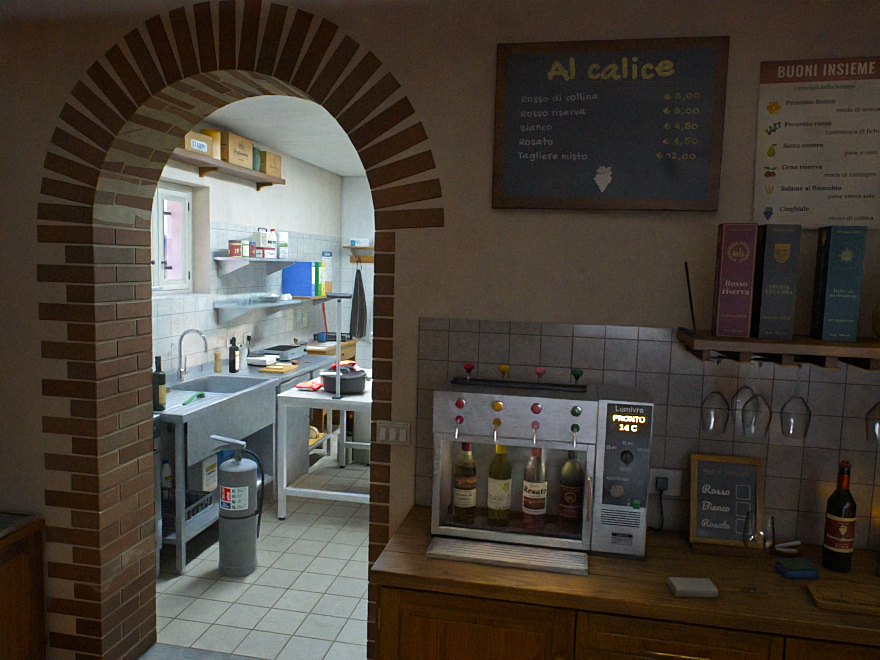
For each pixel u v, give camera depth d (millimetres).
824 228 1913
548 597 1746
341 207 7631
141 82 2395
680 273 2103
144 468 2864
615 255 2136
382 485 2358
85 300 2519
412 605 1865
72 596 2657
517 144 2141
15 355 2605
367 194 7558
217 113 4467
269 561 3849
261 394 4467
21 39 2473
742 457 2052
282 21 2273
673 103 2040
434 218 2234
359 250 7635
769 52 1997
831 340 1893
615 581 1808
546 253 2177
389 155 2243
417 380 2294
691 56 2018
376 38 2220
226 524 3629
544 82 2107
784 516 2104
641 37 2062
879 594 1735
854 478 2054
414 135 2221
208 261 4912
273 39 2284
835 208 1996
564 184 2124
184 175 4536
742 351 1807
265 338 5867
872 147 1963
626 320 2148
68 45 2439
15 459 2649
